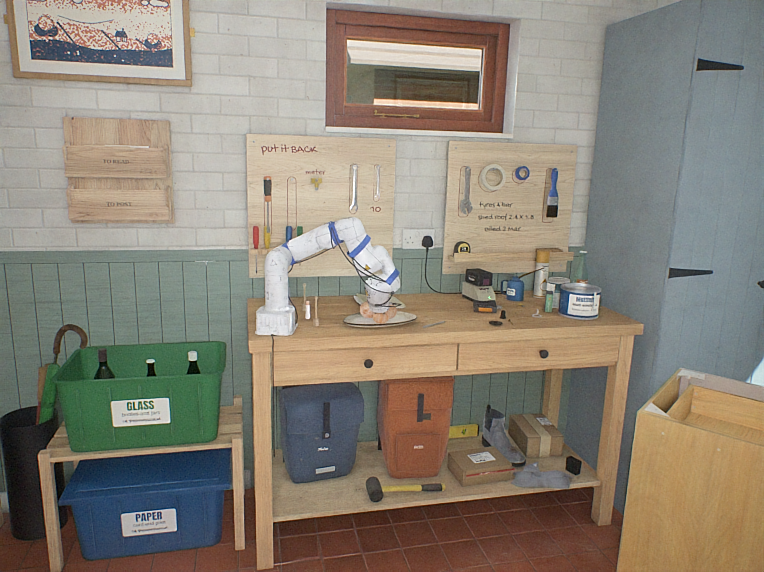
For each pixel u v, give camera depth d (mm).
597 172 2717
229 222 2443
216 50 2291
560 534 2447
